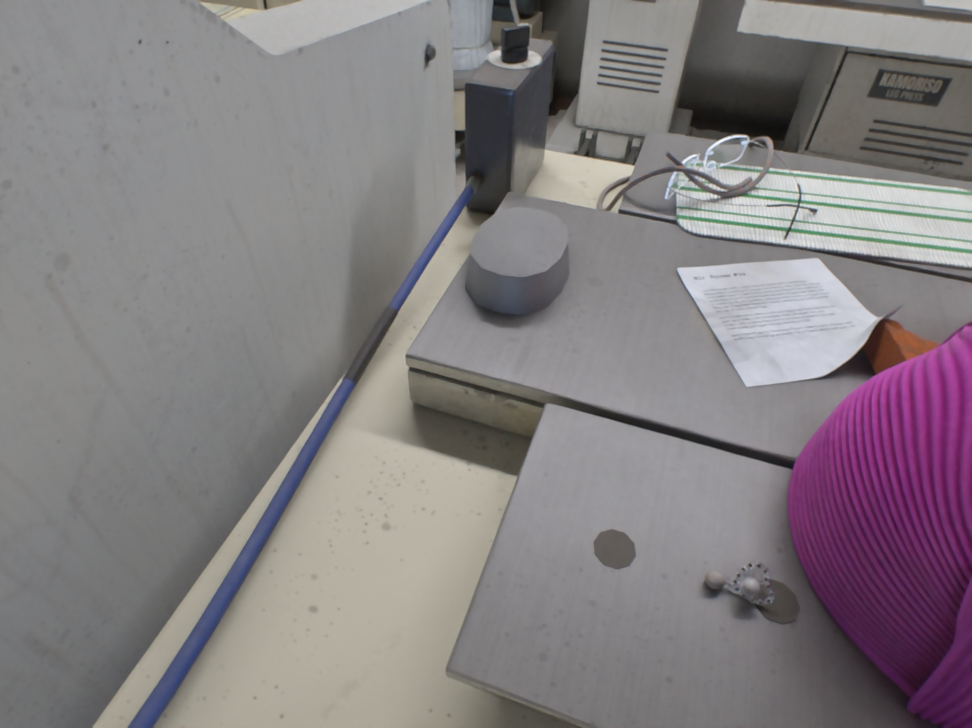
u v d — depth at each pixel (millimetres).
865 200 545
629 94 2358
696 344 416
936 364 268
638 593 295
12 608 337
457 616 335
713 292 453
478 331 423
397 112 624
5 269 287
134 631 439
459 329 424
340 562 356
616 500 330
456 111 2187
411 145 675
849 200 545
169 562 457
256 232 457
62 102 293
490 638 279
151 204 358
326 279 573
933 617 240
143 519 419
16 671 351
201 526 484
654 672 270
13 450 314
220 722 298
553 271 432
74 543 367
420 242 772
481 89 528
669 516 324
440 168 773
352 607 338
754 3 1551
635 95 2353
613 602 291
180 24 346
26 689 361
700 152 610
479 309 439
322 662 318
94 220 325
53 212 302
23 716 364
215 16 368
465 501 386
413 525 373
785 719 257
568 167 687
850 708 261
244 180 430
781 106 2705
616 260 482
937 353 284
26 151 283
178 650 321
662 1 2111
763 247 497
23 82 274
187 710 301
